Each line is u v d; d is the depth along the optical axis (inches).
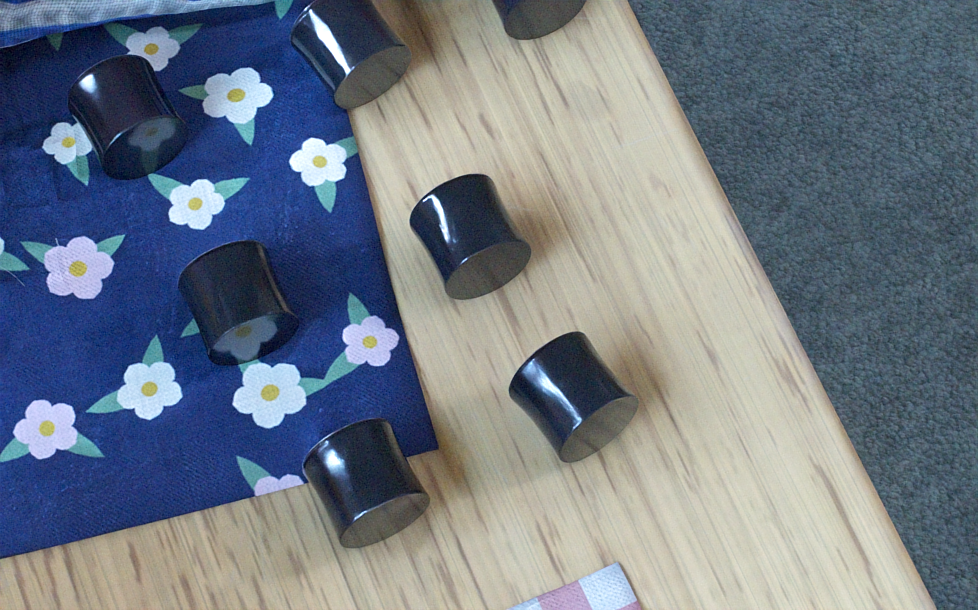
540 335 19.83
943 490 50.91
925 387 51.84
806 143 54.22
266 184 20.32
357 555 19.11
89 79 20.06
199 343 19.83
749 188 53.80
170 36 20.97
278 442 19.46
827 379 51.95
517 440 19.47
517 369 19.71
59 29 20.73
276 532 19.20
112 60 20.10
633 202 20.30
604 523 19.18
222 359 19.50
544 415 19.01
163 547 19.17
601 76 20.78
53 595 19.03
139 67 20.17
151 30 21.00
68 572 19.10
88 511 19.23
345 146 20.50
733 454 19.39
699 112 54.58
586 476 19.34
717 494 19.26
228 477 19.36
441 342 19.82
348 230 20.17
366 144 20.56
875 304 52.63
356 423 18.79
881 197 53.65
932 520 50.66
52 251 20.16
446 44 20.93
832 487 19.26
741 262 20.06
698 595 18.93
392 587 19.00
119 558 19.14
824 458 19.36
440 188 19.62
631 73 20.79
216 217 20.23
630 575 19.00
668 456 19.39
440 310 19.93
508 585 18.99
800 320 52.51
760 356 19.72
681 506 19.22
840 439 19.44
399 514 18.85
